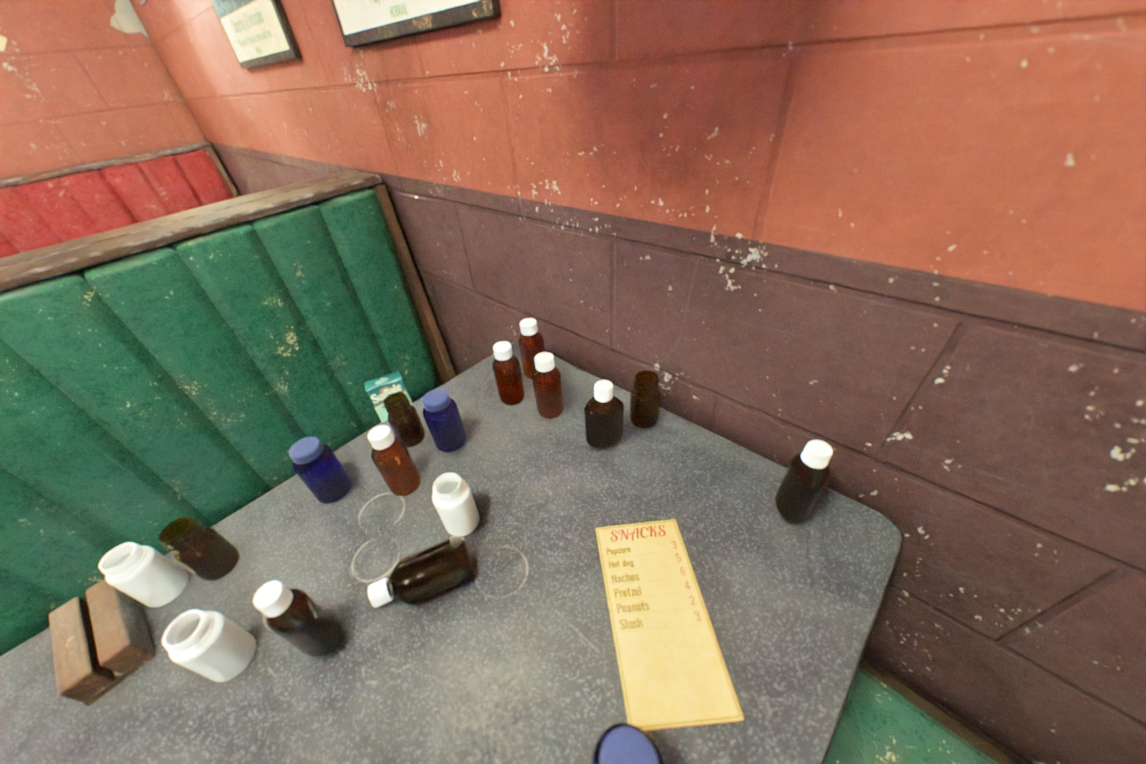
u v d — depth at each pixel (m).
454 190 0.818
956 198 0.339
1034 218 0.315
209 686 0.442
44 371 0.701
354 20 0.736
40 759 0.407
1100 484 0.369
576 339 0.793
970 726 0.614
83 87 1.728
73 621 0.472
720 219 0.482
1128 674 0.432
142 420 0.814
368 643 0.460
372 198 0.961
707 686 0.397
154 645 0.481
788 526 0.516
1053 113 0.285
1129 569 0.386
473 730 0.391
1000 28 0.282
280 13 0.907
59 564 0.811
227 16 1.096
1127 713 0.452
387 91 0.802
